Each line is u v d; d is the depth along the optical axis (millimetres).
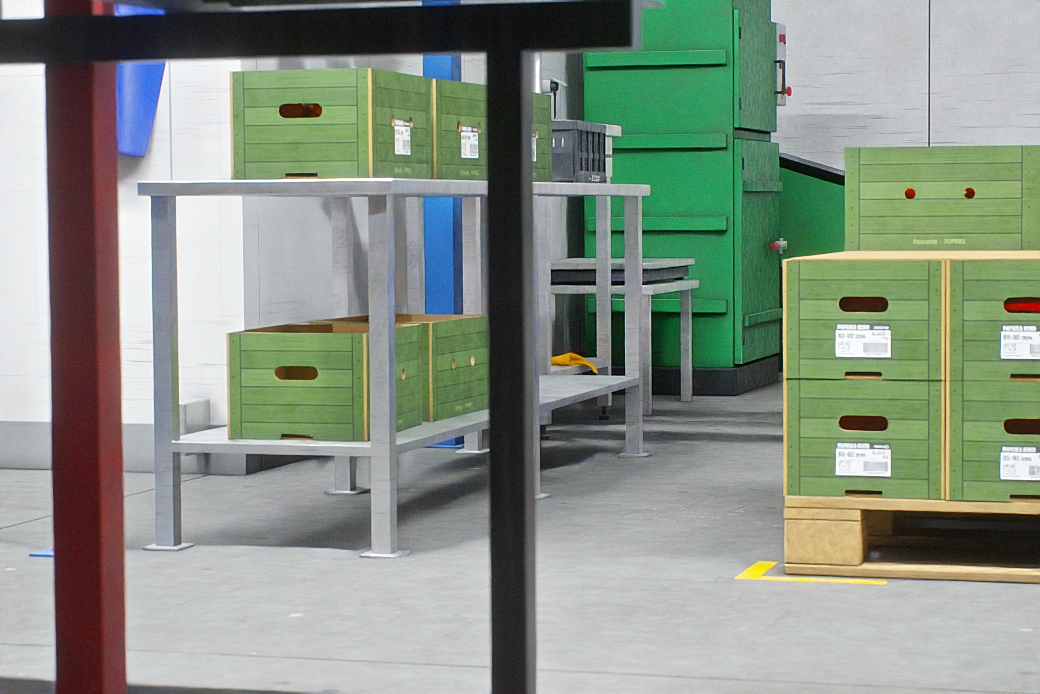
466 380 5650
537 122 6041
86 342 2679
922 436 4547
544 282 7308
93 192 2666
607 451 6984
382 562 4839
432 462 6719
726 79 8932
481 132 5598
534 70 8517
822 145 11173
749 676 3645
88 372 2680
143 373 6502
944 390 4530
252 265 6459
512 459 2537
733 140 8949
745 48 9028
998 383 4497
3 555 4977
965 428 4519
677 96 8988
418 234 7413
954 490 4532
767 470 6456
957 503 4533
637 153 9043
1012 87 10916
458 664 3757
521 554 2540
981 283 4495
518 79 2511
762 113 9340
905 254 4878
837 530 4600
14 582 4616
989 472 4512
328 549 5028
